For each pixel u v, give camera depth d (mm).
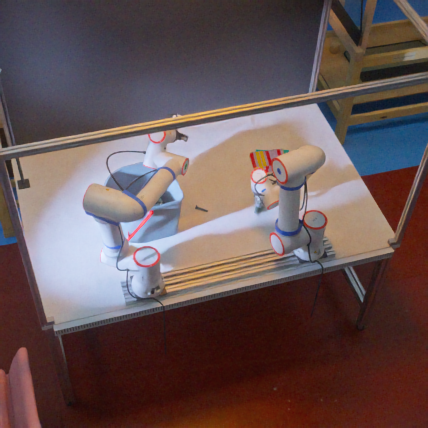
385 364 3980
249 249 3460
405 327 4138
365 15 4393
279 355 3998
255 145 3926
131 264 3109
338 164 3848
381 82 2646
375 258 3485
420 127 5246
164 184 2923
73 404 3778
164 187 2921
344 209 3642
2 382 3359
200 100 3966
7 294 4212
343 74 5217
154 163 3083
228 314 4163
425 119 5304
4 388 3344
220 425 3724
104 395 3815
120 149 3878
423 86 5153
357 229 3559
